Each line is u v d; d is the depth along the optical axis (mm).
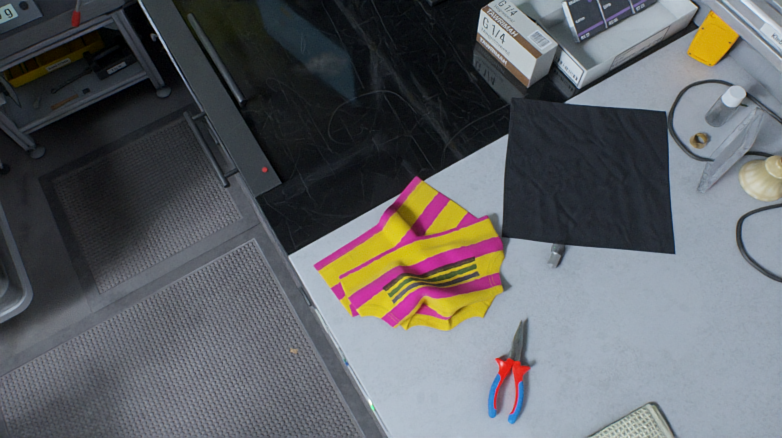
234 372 1919
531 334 942
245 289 2033
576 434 880
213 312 2003
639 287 970
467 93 1135
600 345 933
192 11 1250
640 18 1197
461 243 986
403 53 1192
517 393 894
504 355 930
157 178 2219
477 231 1002
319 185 1061
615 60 1118
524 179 1054
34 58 2234
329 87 1162
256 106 1148
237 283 2040
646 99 1119
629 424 867
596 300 963
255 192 1058
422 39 1206
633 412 882
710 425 881
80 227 2140
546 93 1131
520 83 1141
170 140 2286
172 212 2156
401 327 952
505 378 915
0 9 1678
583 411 893
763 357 919
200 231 2126
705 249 994
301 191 1056
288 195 1054
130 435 1846
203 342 1961
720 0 651
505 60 1143
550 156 1072
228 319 1991
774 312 948
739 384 904
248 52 1202
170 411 1873
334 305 969
